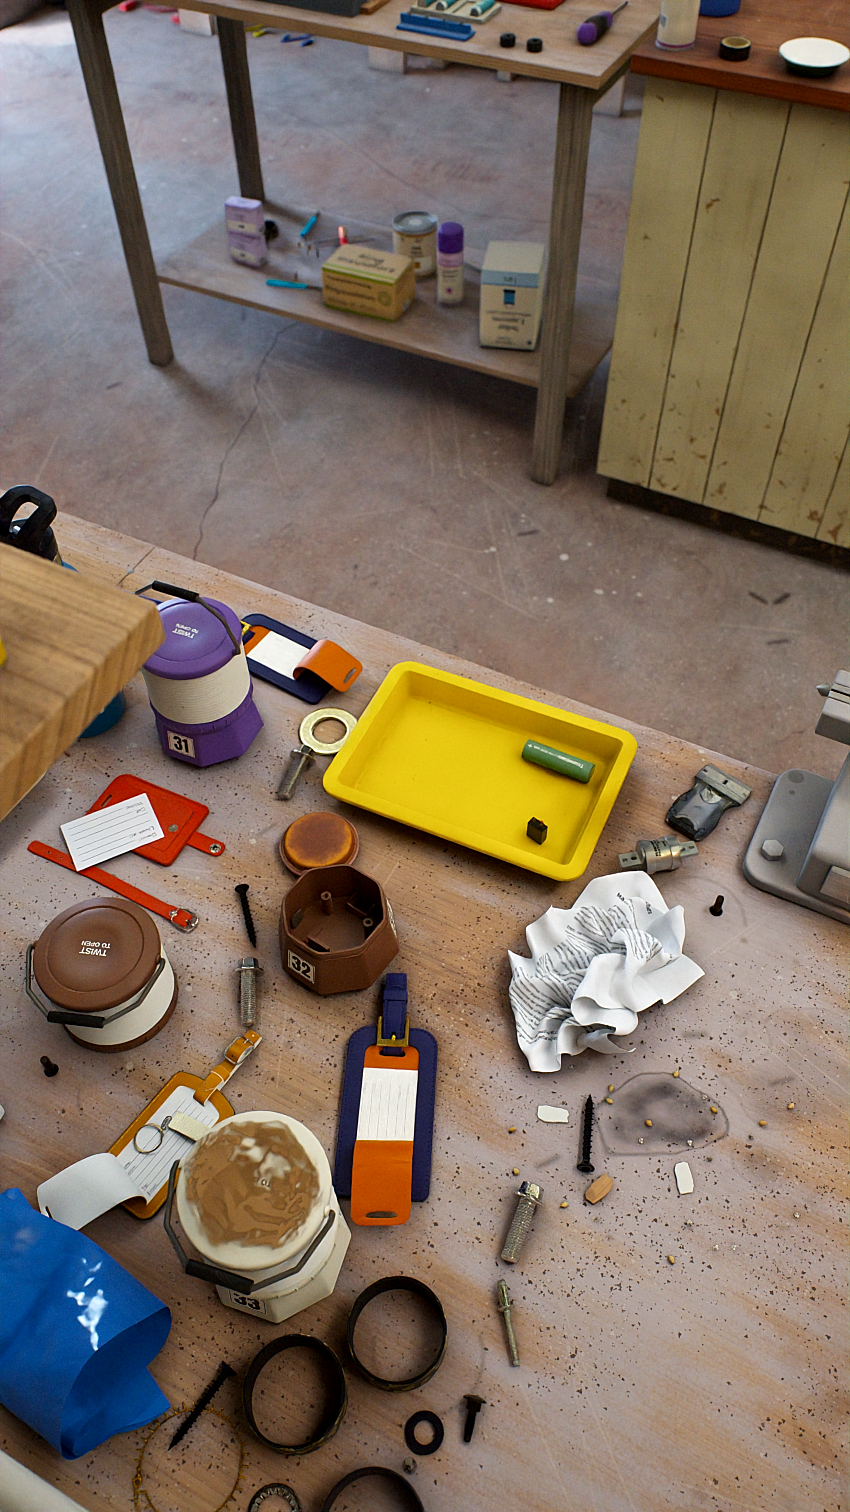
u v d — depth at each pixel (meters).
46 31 4.309
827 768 2.083
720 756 1.029
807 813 0.971
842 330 2.009
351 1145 0.812
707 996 0.884
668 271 2.083
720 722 2.155
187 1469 0.696
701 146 1.900
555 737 1.034
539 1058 0.843
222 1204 0.663
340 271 2.617
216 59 4.116
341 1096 0.840
